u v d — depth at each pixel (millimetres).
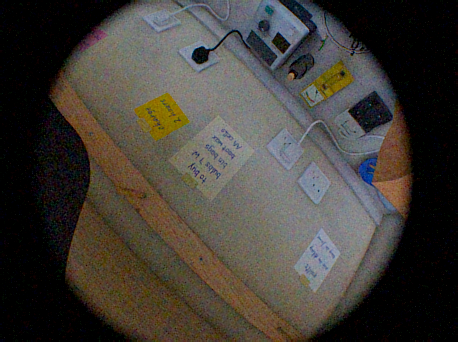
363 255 443
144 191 307
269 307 321
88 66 343
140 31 402
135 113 352
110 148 306
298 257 382
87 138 297
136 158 333
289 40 320
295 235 393
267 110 452
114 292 154
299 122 467
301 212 411
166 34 421
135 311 156
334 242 421
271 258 364
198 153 370
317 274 386
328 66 356
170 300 253
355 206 471
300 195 421
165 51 407
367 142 401
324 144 470
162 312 200
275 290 350
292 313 348
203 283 315
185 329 207
